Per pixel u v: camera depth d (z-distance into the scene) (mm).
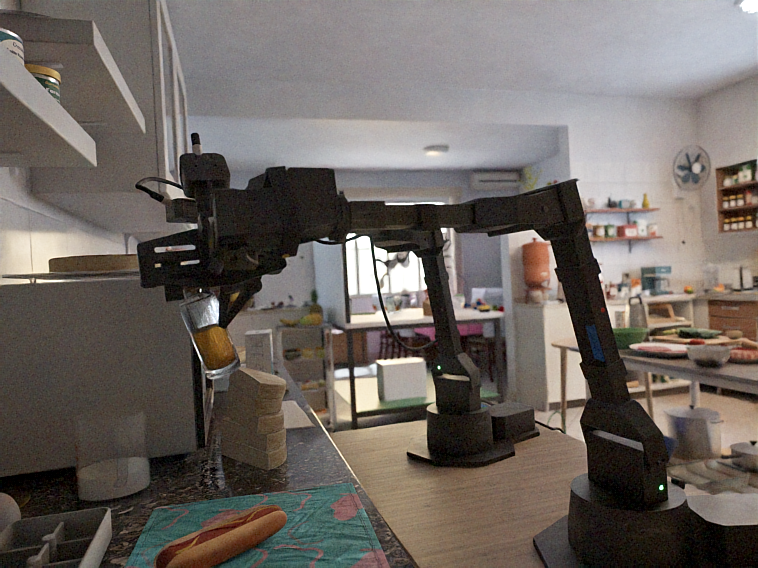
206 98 4311
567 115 5151
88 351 862
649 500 593
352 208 504
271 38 3677
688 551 594
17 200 1236
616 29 3825
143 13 1391
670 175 5446
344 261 3984
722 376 1968
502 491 855
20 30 833
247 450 883
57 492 799
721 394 4853
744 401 4584
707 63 4574
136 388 880
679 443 2714
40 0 1331
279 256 514
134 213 1745
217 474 840
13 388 835
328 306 4599
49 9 1336
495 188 8731
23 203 1271
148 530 653
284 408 1253
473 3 3350
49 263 1005
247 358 1362
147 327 885
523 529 725
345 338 7671
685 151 5498
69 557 579
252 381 857
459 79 4636
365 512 671
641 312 2899
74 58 905
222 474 839
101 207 1590
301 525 643
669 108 5452
